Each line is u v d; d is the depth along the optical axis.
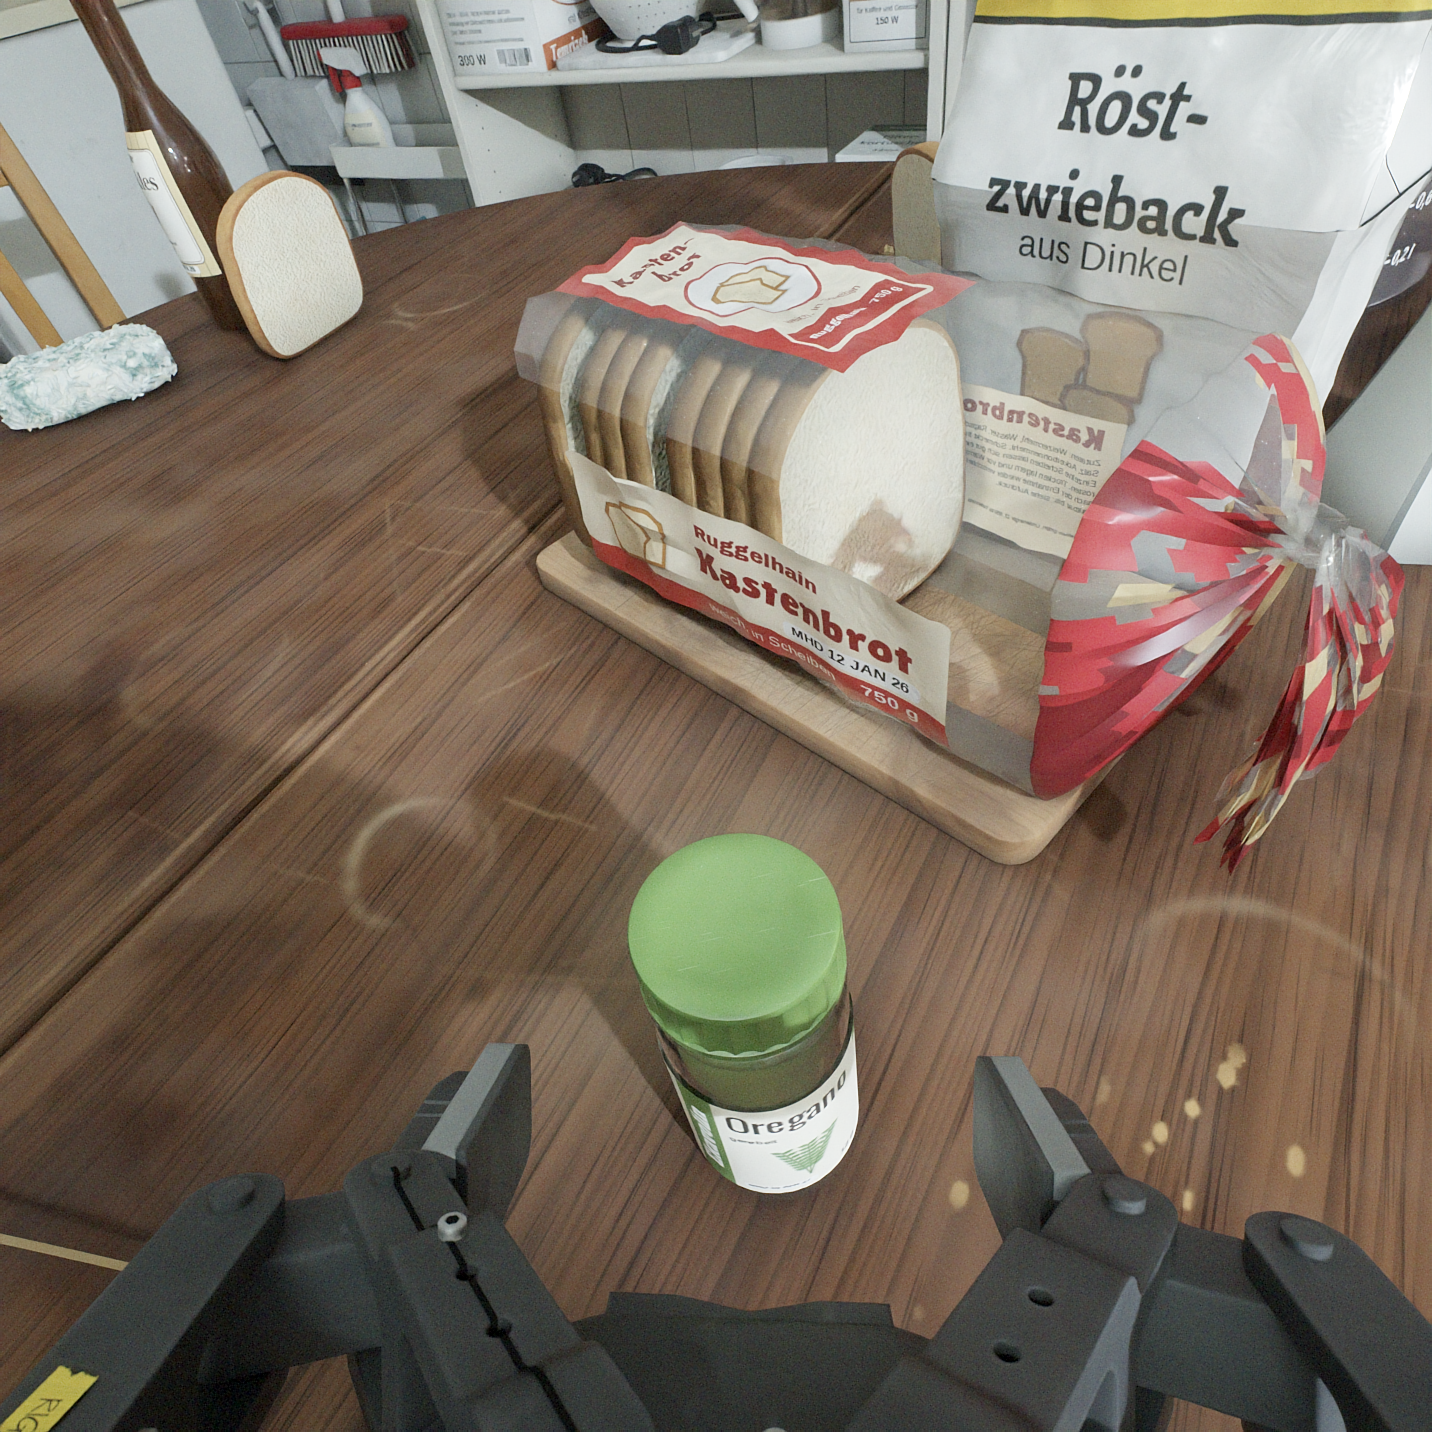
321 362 0.682
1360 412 0.374
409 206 2.016
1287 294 0.287
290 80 1.898
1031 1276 0.096
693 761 0.354
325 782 0.375
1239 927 0.276
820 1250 0.232
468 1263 0.098
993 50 0.325
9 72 1.430
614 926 0.308
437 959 0.309
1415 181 0.284
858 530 0.336
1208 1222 0.225
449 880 0.331
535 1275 0.096
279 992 0.309
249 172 1.775
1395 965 0.261
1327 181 0.267
